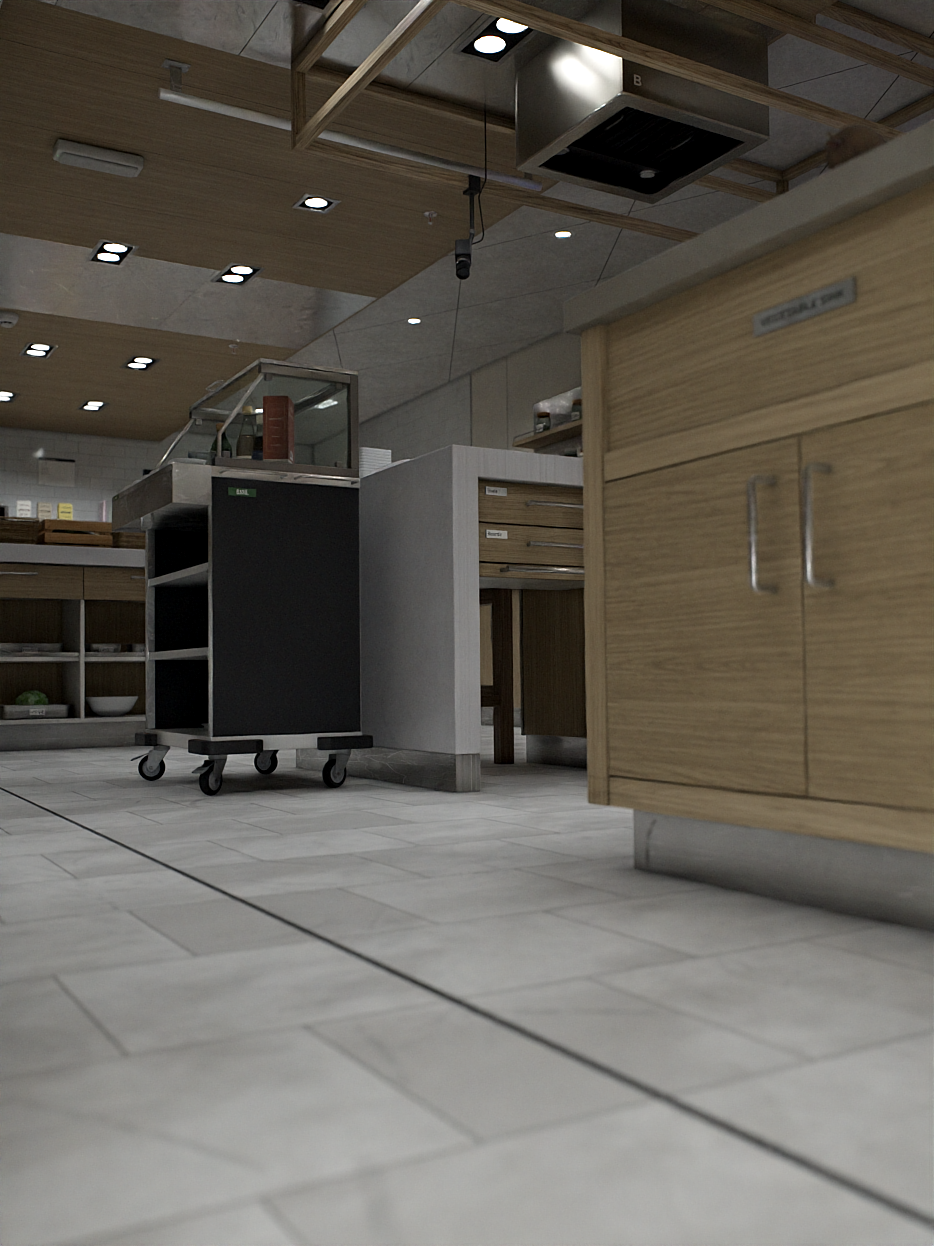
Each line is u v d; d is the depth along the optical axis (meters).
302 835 2.247
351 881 1.727
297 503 3.174
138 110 4.427
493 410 8.402
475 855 1.967
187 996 1.105
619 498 1.771
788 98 3.807
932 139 1.266
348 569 3.244
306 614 3.175
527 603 4.133
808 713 1.440
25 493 9.907
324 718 3.190
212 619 3.042
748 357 1.553
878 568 1.350
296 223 5.537
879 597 1.349
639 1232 0.625
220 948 1.302
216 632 3.045
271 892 1.644
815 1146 0.736
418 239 5.756
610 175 4.329
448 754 3.095
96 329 7.160
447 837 2.196
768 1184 0.682
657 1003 1.063
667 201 5.600
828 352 1.434
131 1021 1.025
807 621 1.443
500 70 4.166
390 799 2.906
